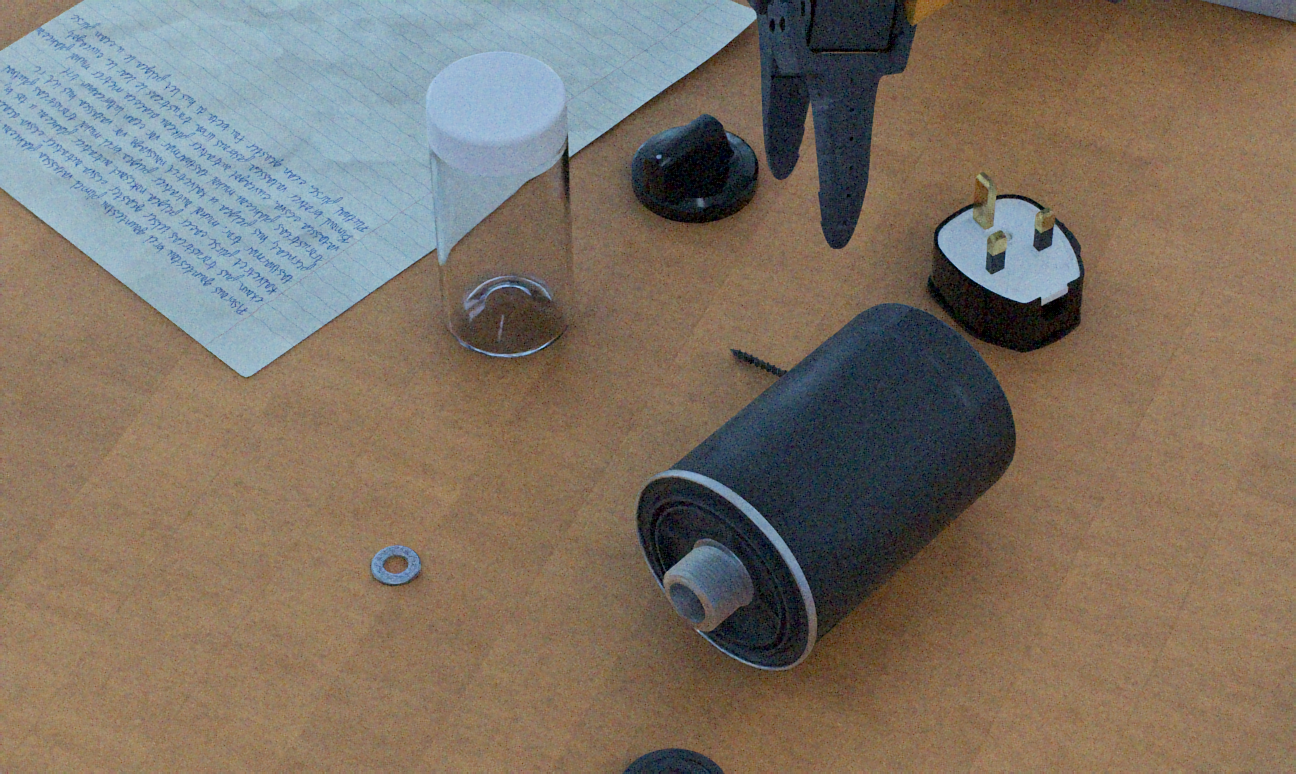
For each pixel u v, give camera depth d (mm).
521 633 1137
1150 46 1346
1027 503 1175
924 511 1111
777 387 1122
